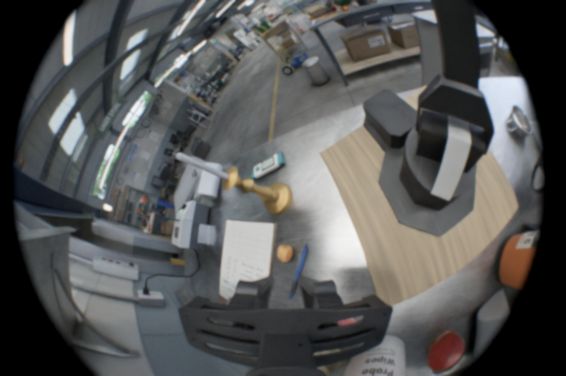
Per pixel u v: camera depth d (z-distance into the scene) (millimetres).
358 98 1341
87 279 181
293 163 411
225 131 3241
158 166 5261
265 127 2218
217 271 464
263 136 2162
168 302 422
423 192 141
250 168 529
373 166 260
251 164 533
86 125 1740
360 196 260
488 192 80
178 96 4277
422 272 140
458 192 95
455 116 67
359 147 291
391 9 455
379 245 208
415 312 119
